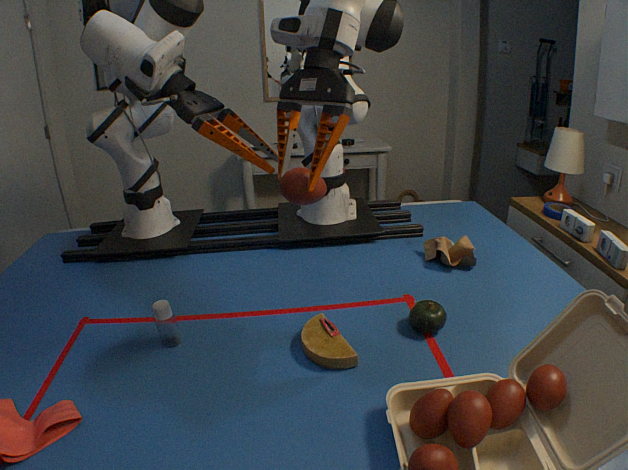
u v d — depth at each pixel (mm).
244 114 2271
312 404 542
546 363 491
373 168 2412
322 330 664
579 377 429
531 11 2103
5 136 1550
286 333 700
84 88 2064
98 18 456
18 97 1636
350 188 2550
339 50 507
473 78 2150
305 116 977
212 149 2343
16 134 1642
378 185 2222
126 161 942
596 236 949
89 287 857
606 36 875
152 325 724
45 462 411
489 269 880
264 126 2316
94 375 583
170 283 874
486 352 619
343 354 604
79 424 480
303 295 817
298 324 725
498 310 728
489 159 2552
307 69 533
